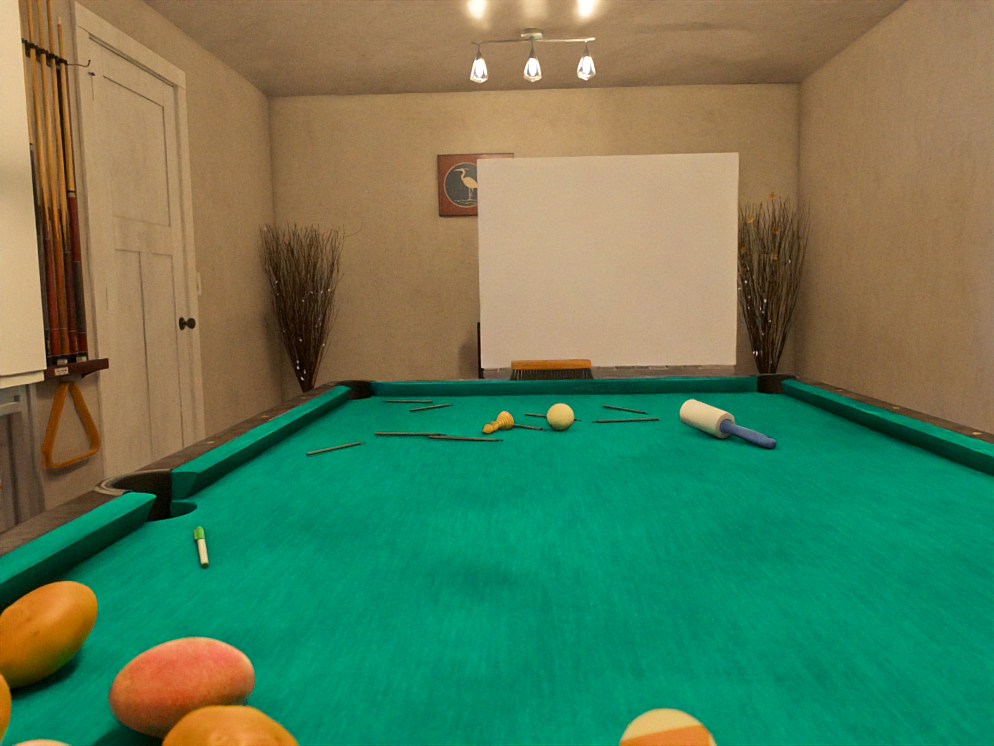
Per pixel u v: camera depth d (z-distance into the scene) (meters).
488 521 1.010
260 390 4.927
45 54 2.671
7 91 1.343
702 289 2.724
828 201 4.608
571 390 2.243
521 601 0.746
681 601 0.739
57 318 2.795
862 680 0.585
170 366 3.705
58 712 0.560
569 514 1.035
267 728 0.430
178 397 3.785
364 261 5.254
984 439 1.279
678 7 3.663
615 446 1.481
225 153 4.403
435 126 5.148
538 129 5.127
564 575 0.813
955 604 0.721
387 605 0.743
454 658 0.632
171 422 3.707
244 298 4.668
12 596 0.756
